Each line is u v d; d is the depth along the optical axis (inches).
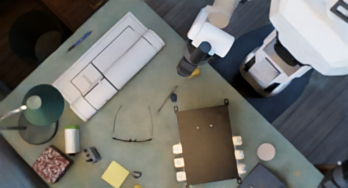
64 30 94.74
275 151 60.57
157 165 60.63
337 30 37.32
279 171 60.18
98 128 61.53
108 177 60.15
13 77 93.50
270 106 84.83
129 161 60.79
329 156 89.79
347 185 47.83
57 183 60.56
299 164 60.26
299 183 59.90
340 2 33.05
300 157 60.39
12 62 93.97
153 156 60.82
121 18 63.72
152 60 62.75
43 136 60.59
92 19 63.80
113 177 60.13
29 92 47.72
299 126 90.78
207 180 55.78
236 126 61.17
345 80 91.95
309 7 37.67
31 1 95.83
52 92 48.02
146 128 61.39
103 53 63.04
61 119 61.81
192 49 46.95
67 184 60.52
